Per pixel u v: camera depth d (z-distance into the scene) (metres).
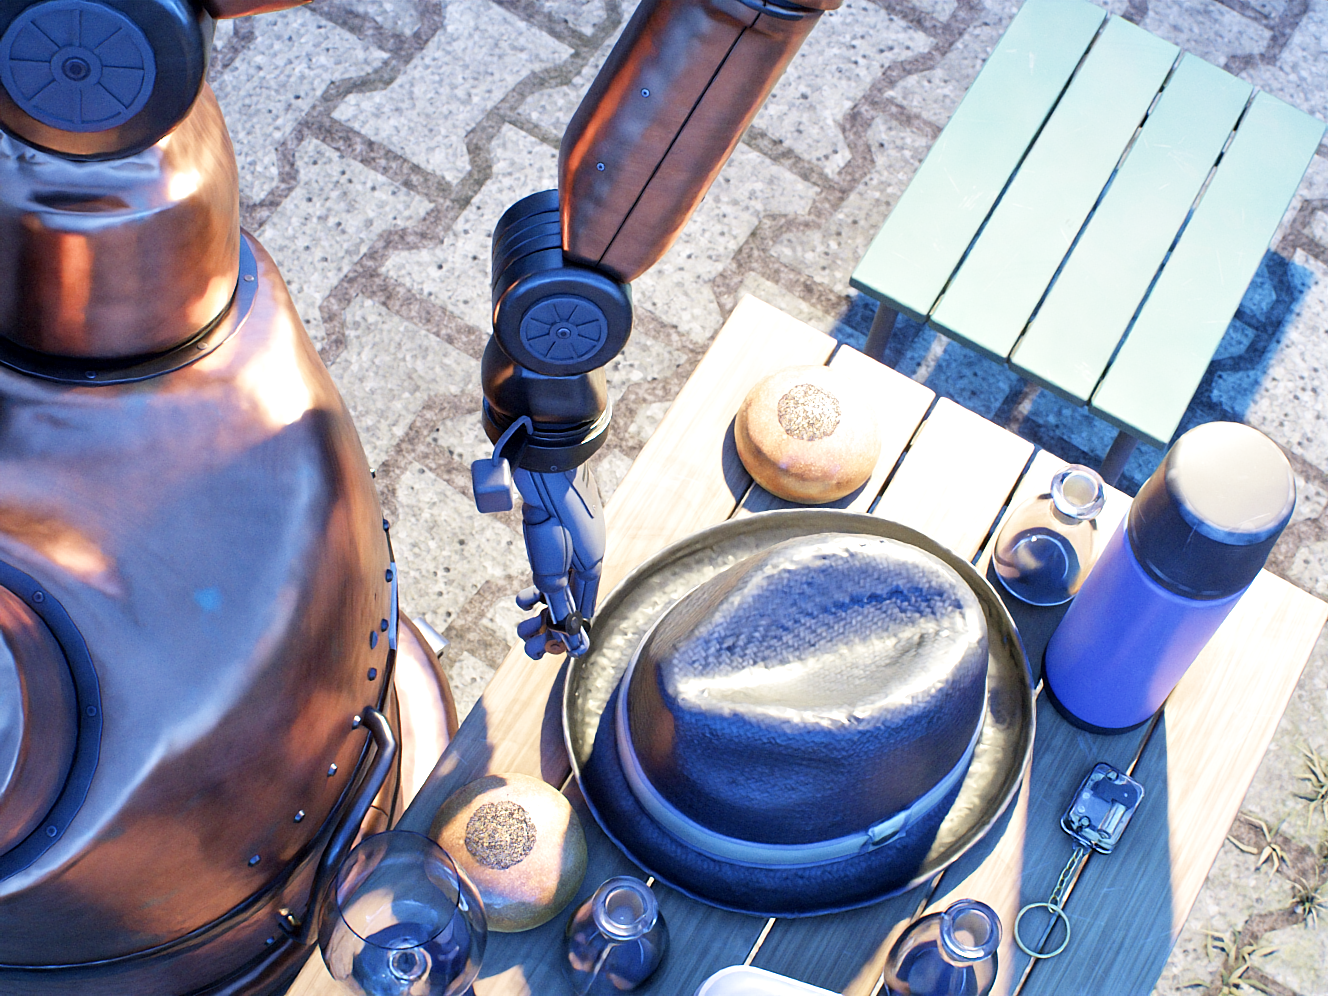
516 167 2.142
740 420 1.381
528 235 1.086
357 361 2.035
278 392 1.065
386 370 2.034
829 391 1.370
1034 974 1.265
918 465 1.401
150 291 1.024
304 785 1.097
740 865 1.275
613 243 1.058
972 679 1.227
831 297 2.112
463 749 1.294
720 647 1.216
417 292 2.073
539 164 2.146
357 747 1.159
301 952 1.305
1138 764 1.327
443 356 2.045
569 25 2.224
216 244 1.042
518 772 1.291
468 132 2.157
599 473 2.008
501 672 1.317
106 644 0.990
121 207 0.990
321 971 1.230
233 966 1.236
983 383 2.083
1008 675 1.336
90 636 0.990
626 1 2.241
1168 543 1.128
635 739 1.266
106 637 0.991
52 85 0.945
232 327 1.077
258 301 1.095
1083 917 1.282
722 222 2.135
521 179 2.136
